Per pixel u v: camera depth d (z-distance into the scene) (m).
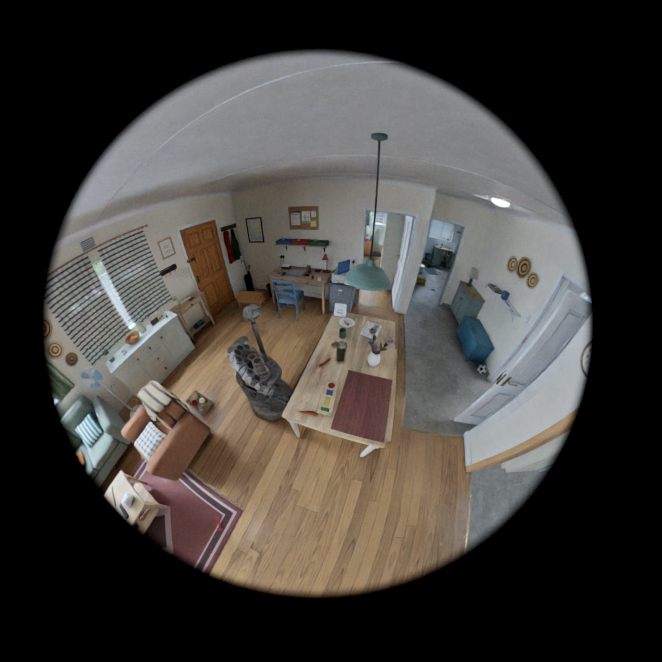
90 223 0.892
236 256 3.810
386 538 0.893
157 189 1.076
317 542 0.921
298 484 1.400
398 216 3.320
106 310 1.462
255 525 1.022
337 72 0.194
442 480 1.248
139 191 0.877
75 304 1.017
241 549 0.797
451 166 0.848
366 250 6.749
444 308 3.840
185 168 0.832
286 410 1.368
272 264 4.063
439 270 5.847
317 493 1.326
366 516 1.104
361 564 0.712
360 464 1.550
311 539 0.946
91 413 1.092
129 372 1.690
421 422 1.852
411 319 3.509
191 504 1.056
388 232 3.628
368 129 0.573
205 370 2.550
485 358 2.307
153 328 2.138
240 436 1.790
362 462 1.566
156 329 2.118
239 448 1.672
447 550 0.627
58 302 0.783
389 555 0.745
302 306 3.937
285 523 1.069
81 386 1.126
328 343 1.978
